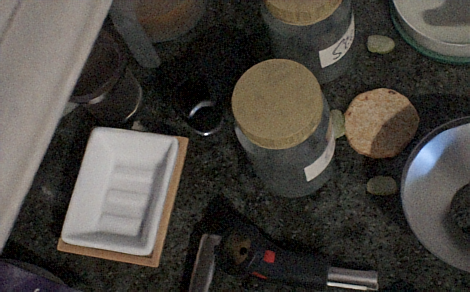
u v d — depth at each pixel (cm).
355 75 80.3
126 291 75.7
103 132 77.2
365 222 74.4
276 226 75.7
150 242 71.9
